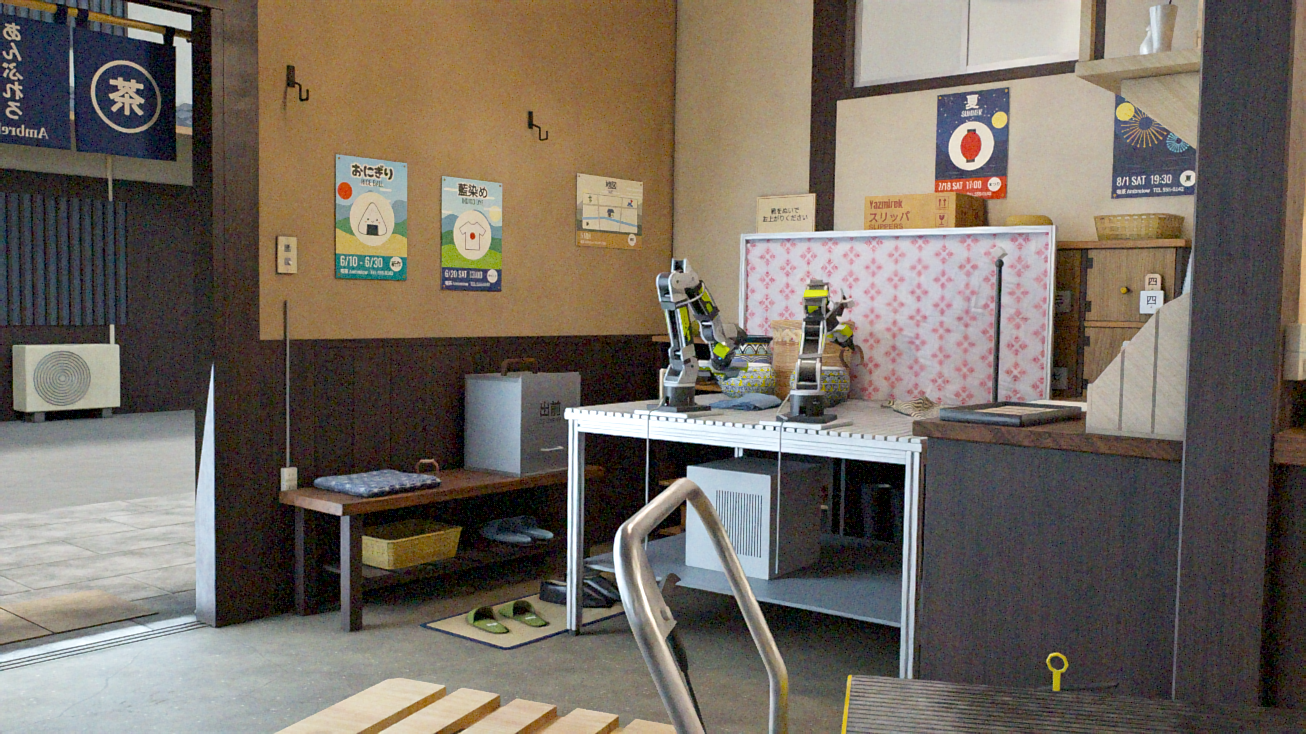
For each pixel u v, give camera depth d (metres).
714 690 3.148
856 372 4.149
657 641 0.913
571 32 4.746
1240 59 1.697
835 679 3.258
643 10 5.079
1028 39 4.234
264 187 3.719
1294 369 1.698
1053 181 4.154
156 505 5.810
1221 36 1.713
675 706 0.910
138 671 3.231
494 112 4.449
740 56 5.027
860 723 1.160
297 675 3.219
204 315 3.636
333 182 3.915
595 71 4.866
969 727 1.153
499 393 4.216
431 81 4.210
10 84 3.303
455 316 4.353
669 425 3.372
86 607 3.864
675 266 3.462
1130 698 1.246
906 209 4.197
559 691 3.120
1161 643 1.857
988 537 2.042
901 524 4.254
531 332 4.660
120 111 3.549
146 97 3.606
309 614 3.828
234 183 3.633
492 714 2.544
